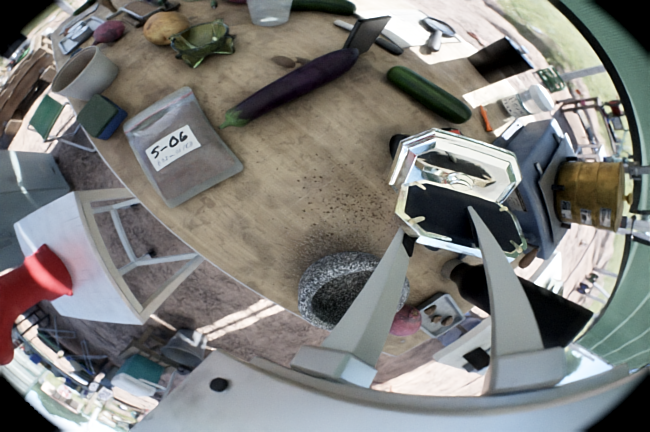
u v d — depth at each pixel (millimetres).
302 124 257
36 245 220
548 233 275
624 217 238
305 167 269
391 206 299
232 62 216
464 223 111
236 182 259
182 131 207
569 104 1240
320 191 279
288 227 282
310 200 279
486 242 74
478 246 91
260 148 255
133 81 189
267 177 264
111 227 912
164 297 453
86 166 795
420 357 1594
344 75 248
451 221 112
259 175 262
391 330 281
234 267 281
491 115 299
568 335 82
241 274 285
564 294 2240
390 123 274
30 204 439
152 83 199
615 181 118
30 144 553
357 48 214
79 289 270
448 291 359
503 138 303
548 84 1177
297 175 270
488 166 131
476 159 132
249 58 219
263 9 151
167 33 139
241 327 1178
